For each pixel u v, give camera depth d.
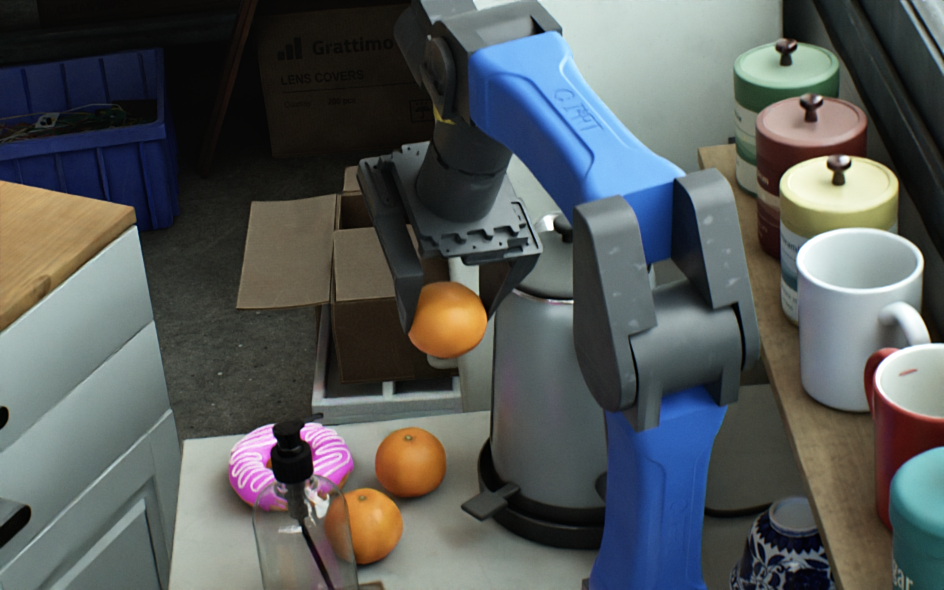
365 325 2.835
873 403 1.253
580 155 1.246
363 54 4.049
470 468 1.779
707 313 1.216
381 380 2.879
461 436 1.820
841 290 1.338
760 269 1.551
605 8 1.780
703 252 1.205
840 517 1.292
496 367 1.675
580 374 1.616
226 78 4.041
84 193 3.908
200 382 3.494
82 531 2.395
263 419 3.380
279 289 2.869
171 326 3.657
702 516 1.311
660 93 1.819
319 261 2.920
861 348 1.354
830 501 1.306
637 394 1.213
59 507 2.353
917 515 1.134
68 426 2.343
